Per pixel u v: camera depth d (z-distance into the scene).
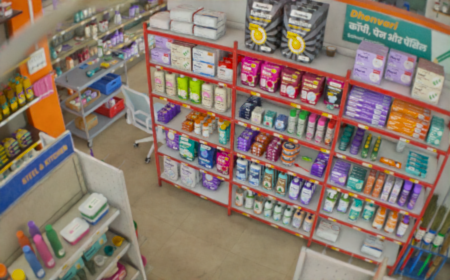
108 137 5.130
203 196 4.116
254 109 3.292
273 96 3.043
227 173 3.817
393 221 3.118
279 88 3.148
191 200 4.247
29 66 3.891
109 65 4.865
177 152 4.105
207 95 3.416
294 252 3.694
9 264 2.050
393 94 2.522
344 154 2.995
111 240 2.702
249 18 2.840
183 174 4.158
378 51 2.523
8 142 3.733
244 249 3.726
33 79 4.053
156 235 3.839
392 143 3.121
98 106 4.811
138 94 4.149
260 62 3.082
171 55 3.369
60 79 4.628
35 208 2.193
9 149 3.680
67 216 2.432
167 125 3.863
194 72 3.344
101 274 2.465
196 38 3.138
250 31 2.884
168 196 4.287
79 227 2.293
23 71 3.877
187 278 3.440
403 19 2.567
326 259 1.807
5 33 3.551
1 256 1.973
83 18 5.380
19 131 3.895
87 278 2.419
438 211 3.067
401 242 3.132
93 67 4.876
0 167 3.633
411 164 2.834
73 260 2.366
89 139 4.838
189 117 3.768
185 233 3.873
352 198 3.588
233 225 3.973
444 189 3.083
